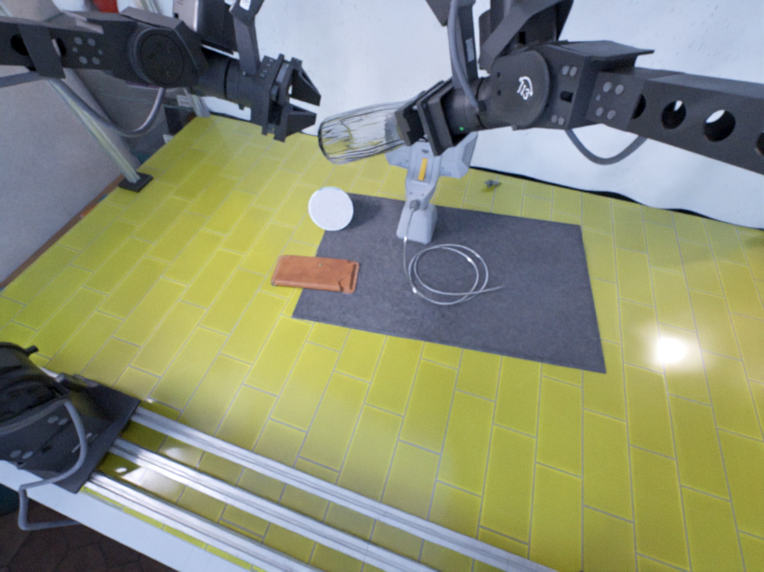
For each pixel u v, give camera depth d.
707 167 0.706
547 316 0.642
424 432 0.532
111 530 0.462
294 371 0.585
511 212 0.800
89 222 0.775
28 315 0.641
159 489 0.487
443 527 0.459
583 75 0.234
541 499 0.483
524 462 0.509
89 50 0.318
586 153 0.353
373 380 0.577
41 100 1.069
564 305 0.656
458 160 0.588
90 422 0.476
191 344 0.611
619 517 0.471
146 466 0.485
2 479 0.494
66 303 0.656
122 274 0.695
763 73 0.559
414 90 0.794
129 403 0.528
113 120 1.269
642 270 0.709
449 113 0.394
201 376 0.579
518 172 0.876
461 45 0.351
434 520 0.469
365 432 0.531
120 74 0.347
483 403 0.557
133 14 0.365
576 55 0.233
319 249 0.729
